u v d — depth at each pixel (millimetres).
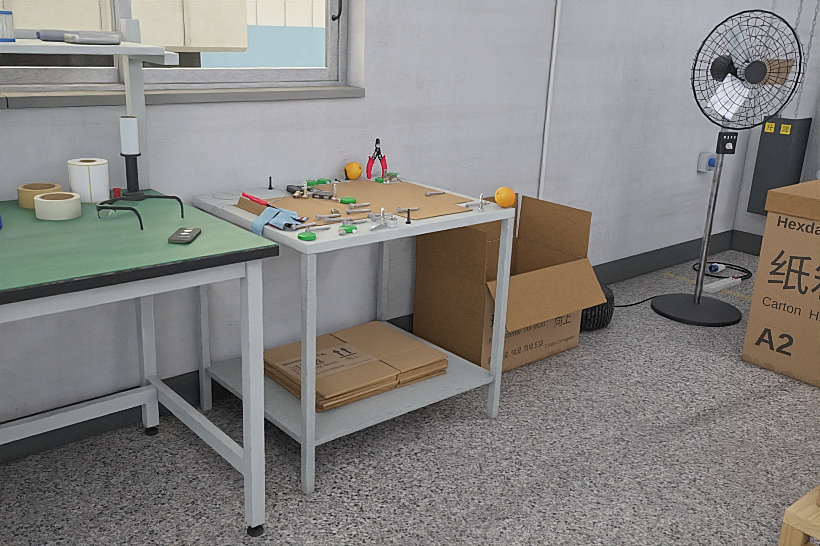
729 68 3558
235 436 2602
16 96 2165
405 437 2639
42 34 2018
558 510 2283
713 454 2624
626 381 3129
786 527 1552
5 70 2274
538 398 2954
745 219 4978
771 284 3228
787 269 3169
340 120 2884
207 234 1939
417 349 2787
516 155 3549
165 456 2471
